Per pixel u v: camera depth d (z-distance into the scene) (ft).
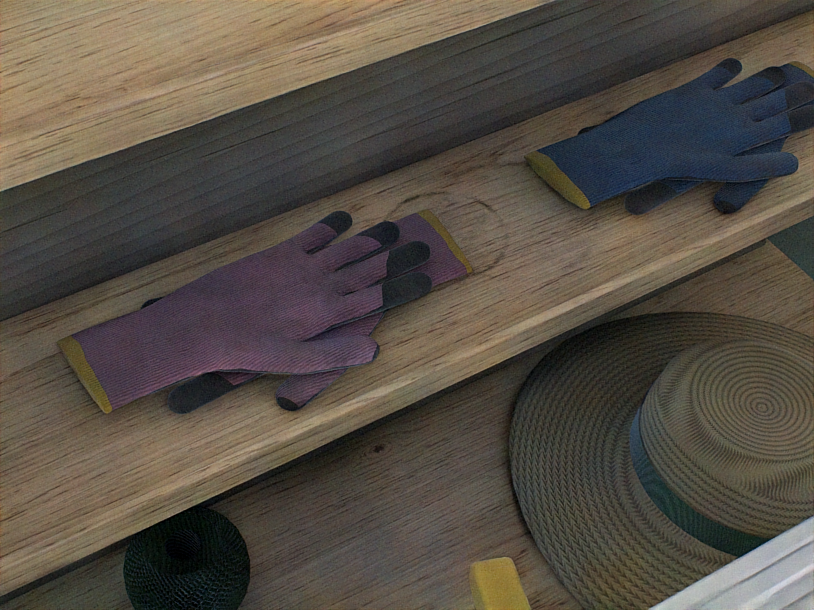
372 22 1.855
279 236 2.876
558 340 4.039
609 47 3.184
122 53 1.816
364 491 3.637
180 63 1.804
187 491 2.393
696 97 3.130
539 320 2.694
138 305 2.718
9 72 1.778
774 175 2.963
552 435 3.732
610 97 3.263
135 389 2.457
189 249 2.842
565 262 2.844
